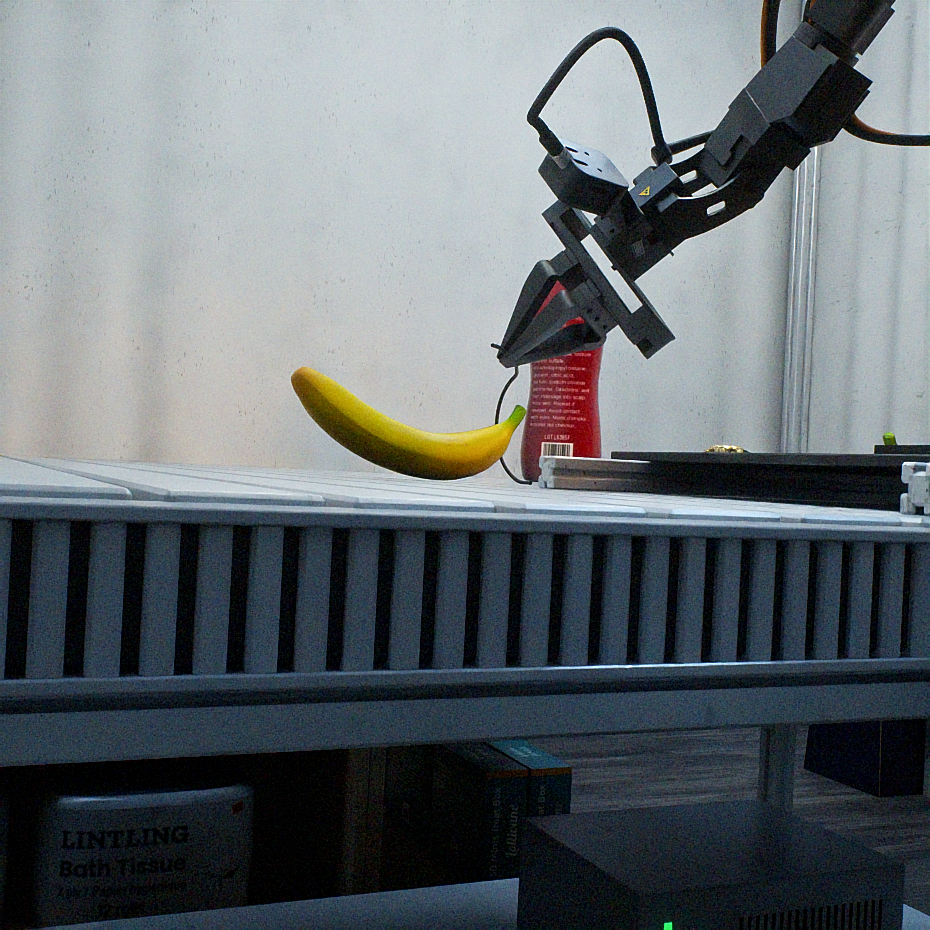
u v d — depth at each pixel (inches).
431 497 14.24
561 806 74.90
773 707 15.55
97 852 63.19
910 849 103.09
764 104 30.91
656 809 55.54
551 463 27.70
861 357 69.49
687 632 13.11
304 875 74.63
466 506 13.29
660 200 31.71
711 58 71.64
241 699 12.76
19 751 11.79
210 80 59.37
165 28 58.82
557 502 14.89
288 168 61.41
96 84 57.26
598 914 46.65
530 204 66.90
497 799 73.13
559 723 14.26
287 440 61.56
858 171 70.85
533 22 66.62
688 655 13.12
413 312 64.26
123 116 57.94
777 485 30.39
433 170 64.39
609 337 69.14
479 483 33.16
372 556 11.60
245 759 82.60
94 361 57.44
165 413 58.78
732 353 73.14
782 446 73.52
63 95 56.90
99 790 64.67
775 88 30.73
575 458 27.84
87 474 19.28
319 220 61.87
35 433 56.73
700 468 29.26
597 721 14.48
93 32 57.19
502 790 73.26
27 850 76.73
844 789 122.57
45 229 56.72
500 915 58.97
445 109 64.53
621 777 122.95
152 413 58.76
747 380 73.39
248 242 60.72
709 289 71.85
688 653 13.12
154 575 10.76
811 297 73.08
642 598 12.94
